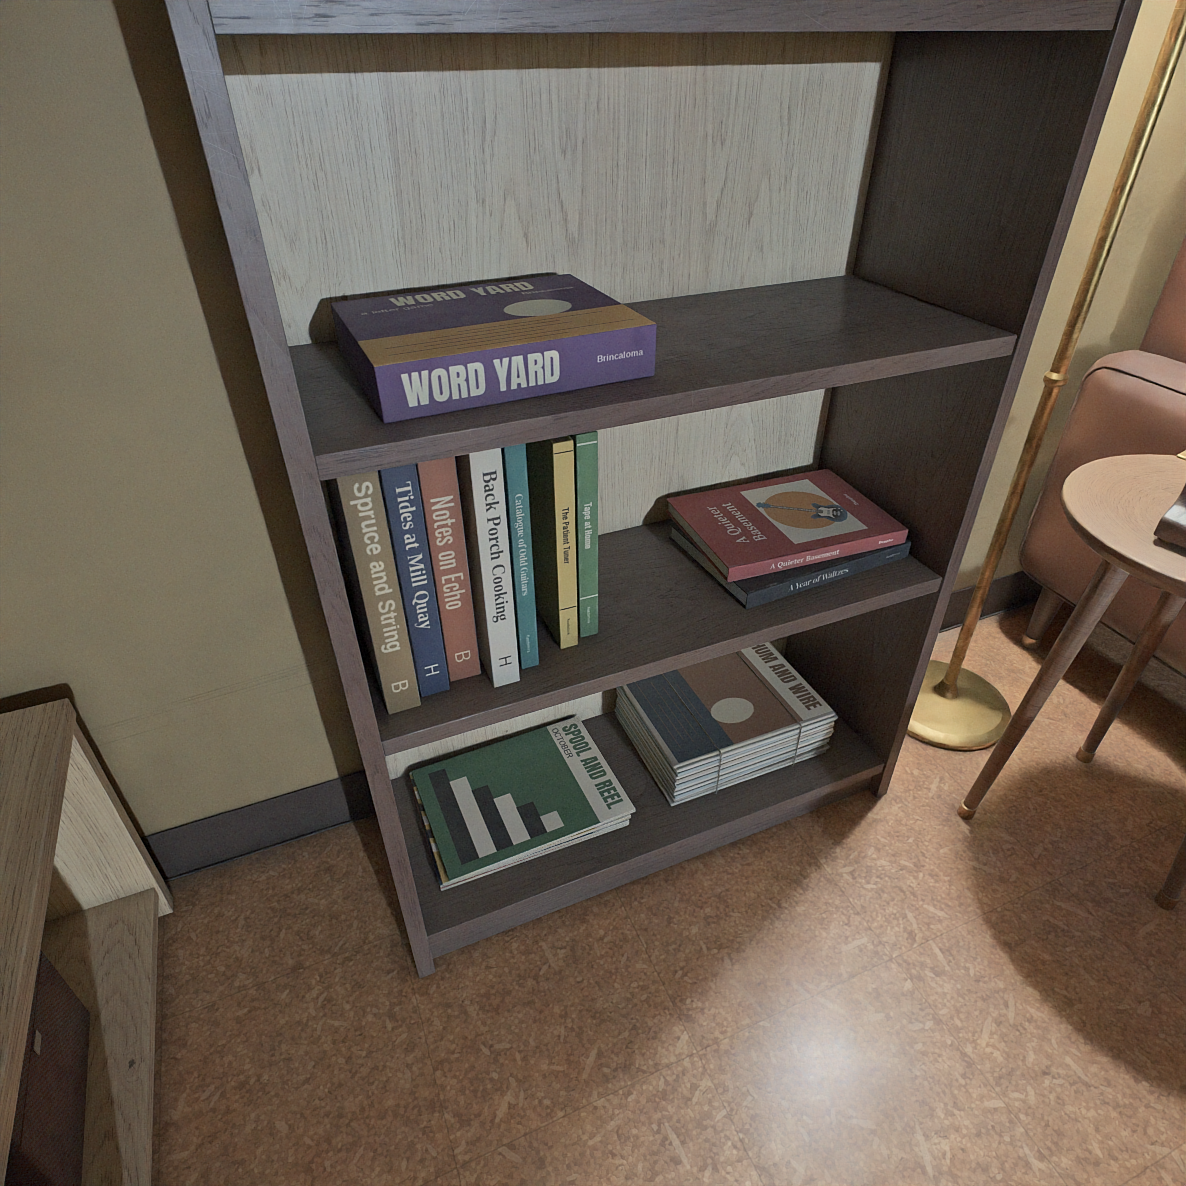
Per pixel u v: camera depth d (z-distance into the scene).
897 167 0.943
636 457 1.076
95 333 0.763
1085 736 1.398
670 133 0.860
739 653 1.323
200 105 0.465
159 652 0.970
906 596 1.024
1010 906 1.129
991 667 1.549
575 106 0.808
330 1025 0.996
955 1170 0.869
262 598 0.986
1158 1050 0.970
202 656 0.996
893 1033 0.987
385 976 1.048
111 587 0.902
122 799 1.064
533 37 0.760
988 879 1.165
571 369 0.707
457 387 0.669
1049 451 1.466
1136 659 1.185
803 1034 0.986
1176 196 1.242
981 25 0.638
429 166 0.784
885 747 1.232
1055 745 1.381
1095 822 1.247
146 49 0.667
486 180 0.812
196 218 0.745
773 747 1.189
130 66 0.669
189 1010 1.012
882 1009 1.011
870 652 1.211
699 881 1.163
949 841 1.219
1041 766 1.342
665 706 1.221
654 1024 0.996
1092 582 0.991
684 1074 0.949
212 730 1.062
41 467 0.807
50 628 0.900
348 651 0.717
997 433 0.915
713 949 1.077
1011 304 0.845
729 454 1.139
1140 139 0.917
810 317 0.898
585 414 0.687
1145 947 1.078
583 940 1.088
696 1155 0.881
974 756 1.361
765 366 0.769
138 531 0.881
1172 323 1.261
